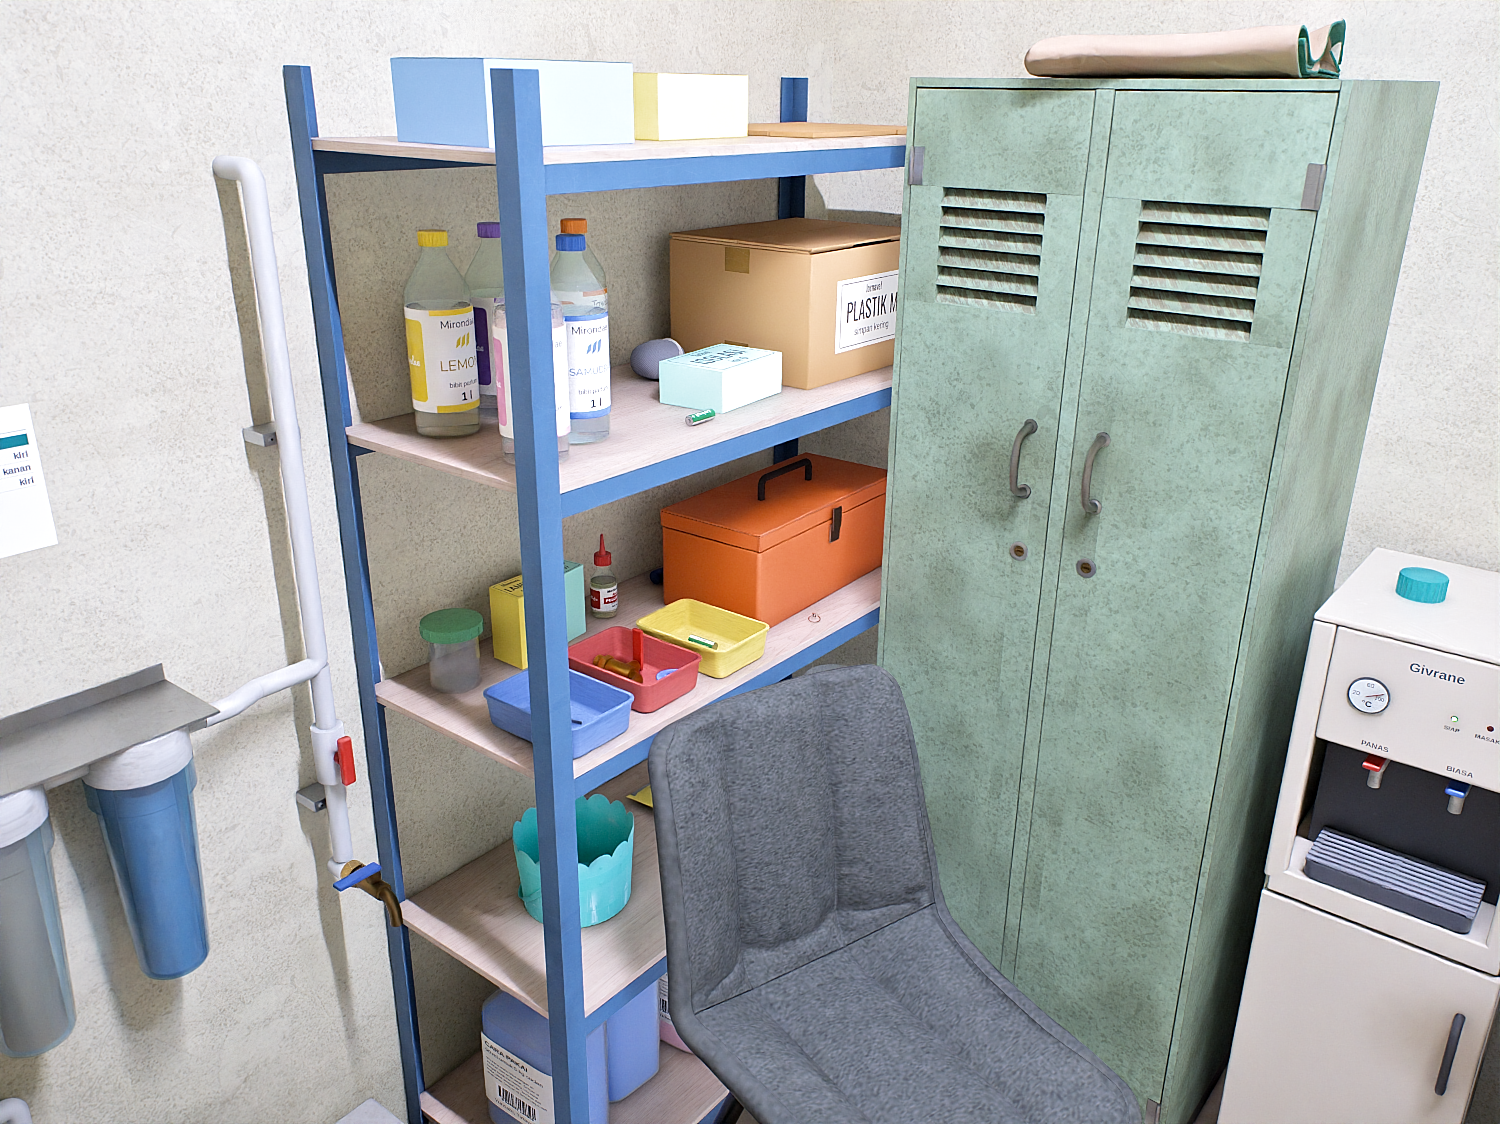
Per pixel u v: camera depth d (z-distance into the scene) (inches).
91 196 51.31
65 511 53.49
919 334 69.91
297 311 59.86
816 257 69.79
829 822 70.16
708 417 65.07
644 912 73.61
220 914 64.69
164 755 54.15
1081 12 76.75
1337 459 68.78
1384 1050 68.66
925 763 78.61
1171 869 69.56
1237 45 55.81
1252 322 58.39
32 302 50.50
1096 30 76.48
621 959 69.67
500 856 78.73
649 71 74.52
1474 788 65.66
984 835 77.27
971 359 68.29
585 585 80.95
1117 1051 75.58
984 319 67.09
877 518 84.36
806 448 97.73
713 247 73.68
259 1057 69.02
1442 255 68.33
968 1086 62.08
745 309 73.49
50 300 51.02
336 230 60.49
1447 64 65.76
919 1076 62.53
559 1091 66.81
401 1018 76.26
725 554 74.93
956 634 74.22
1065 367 65.12
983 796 76.44
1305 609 71.70
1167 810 68.64
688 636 74.84
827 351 72.93
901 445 72.83
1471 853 66.72
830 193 91.84
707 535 75.36
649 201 77.15
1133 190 60.13
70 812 56.94
